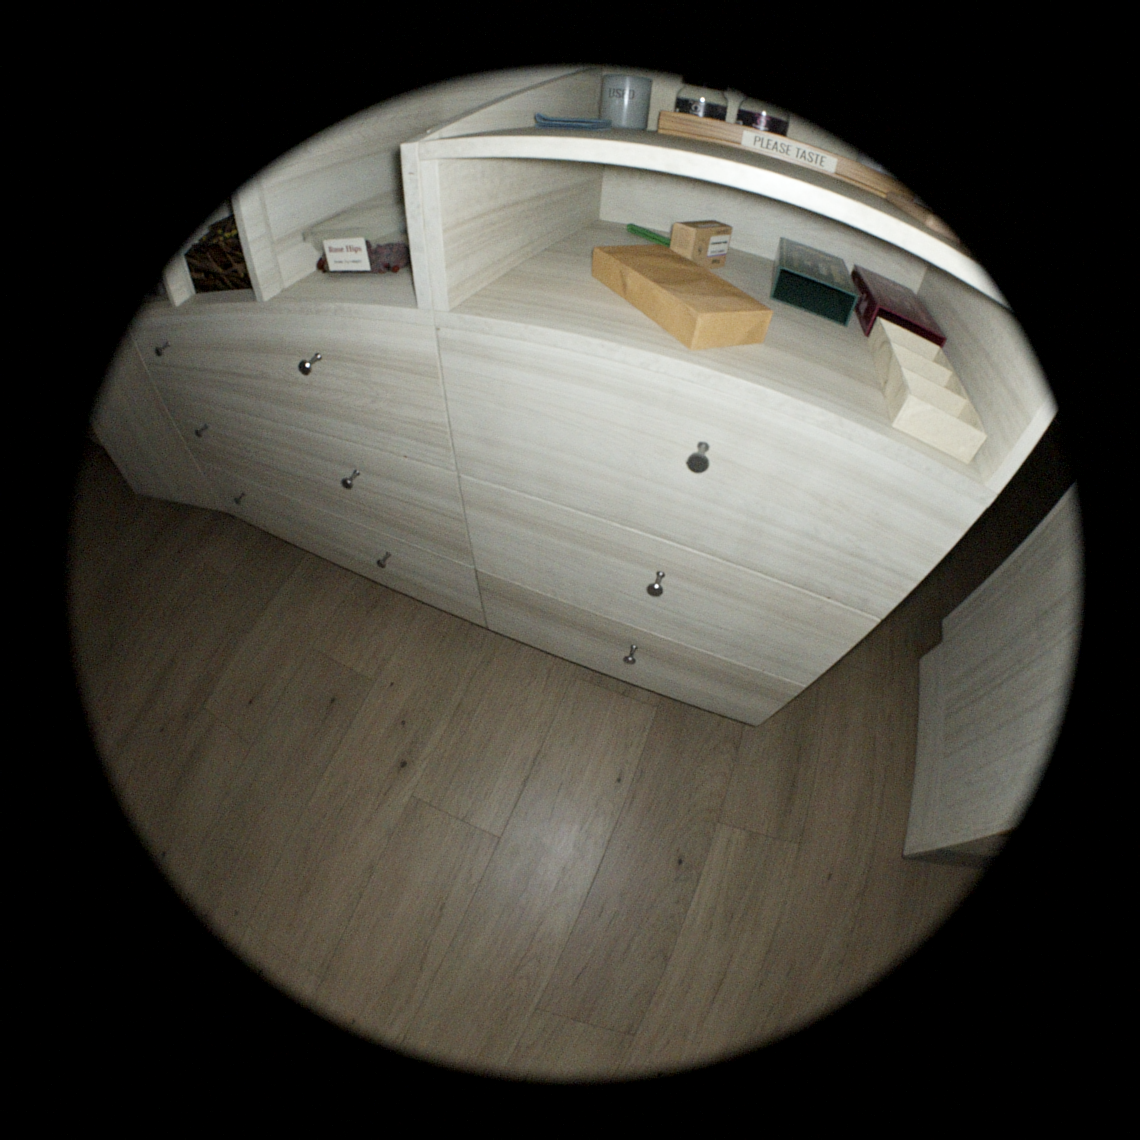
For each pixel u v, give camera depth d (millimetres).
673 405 401
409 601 1084
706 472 446
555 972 658
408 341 445
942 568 1236
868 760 901
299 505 847
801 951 667
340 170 434
